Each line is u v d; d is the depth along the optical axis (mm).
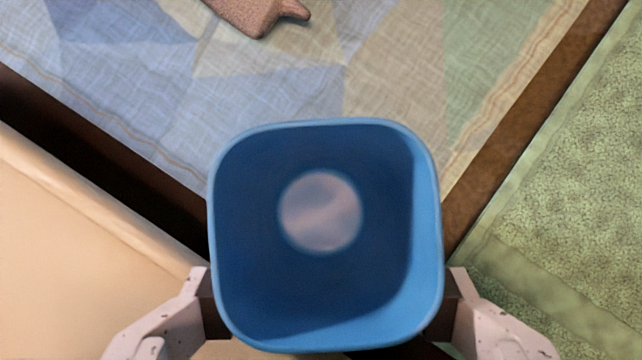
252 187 153
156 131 212
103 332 161
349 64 210
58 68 213
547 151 206
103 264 161
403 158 126
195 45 212
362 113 210
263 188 170
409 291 127
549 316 206
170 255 149
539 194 206
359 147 145
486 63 209
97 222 149
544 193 206
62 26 213
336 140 134
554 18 208
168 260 148
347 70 210
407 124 210
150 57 212
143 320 112
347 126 114
